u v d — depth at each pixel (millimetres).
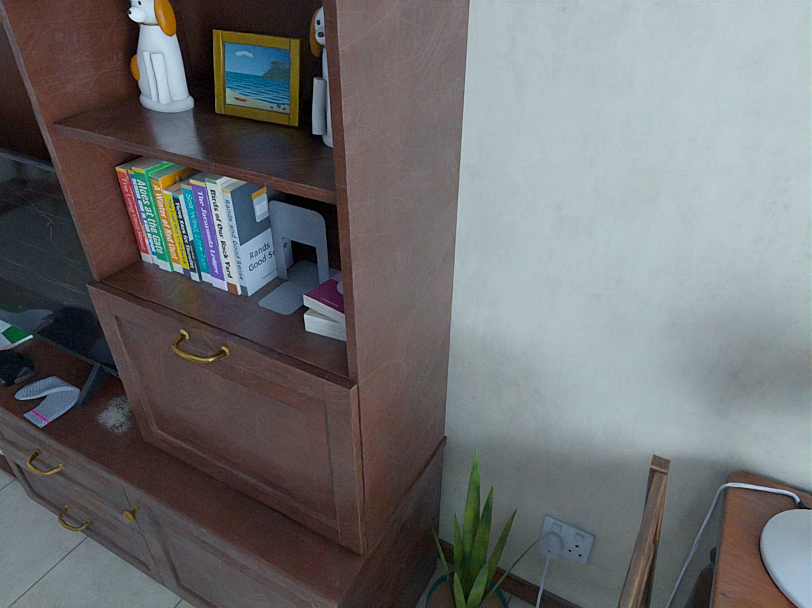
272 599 1234
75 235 1214
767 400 993
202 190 983
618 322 1057
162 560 1469
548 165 973
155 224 1094
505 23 892
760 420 1018
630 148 895
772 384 975
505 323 1185
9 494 1912
